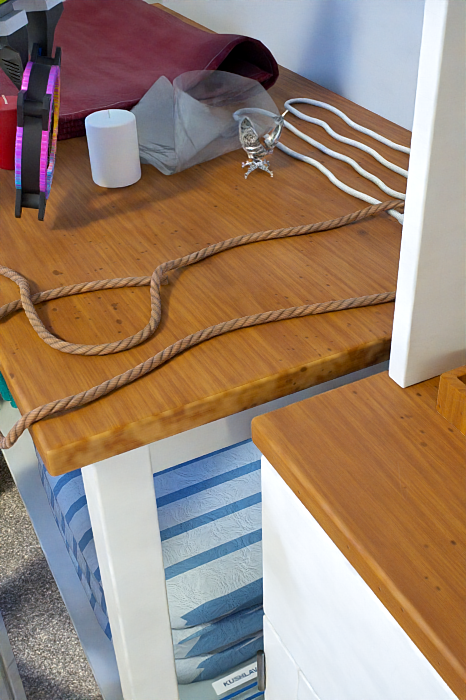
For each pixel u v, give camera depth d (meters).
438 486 0.488
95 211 0.808
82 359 0.605
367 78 1.032
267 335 0.623
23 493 1.351
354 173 0.862
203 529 1.041
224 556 1.008
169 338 0.624
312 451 0.517
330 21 1.069
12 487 1.631
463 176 0.488
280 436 0.529
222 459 1.144
